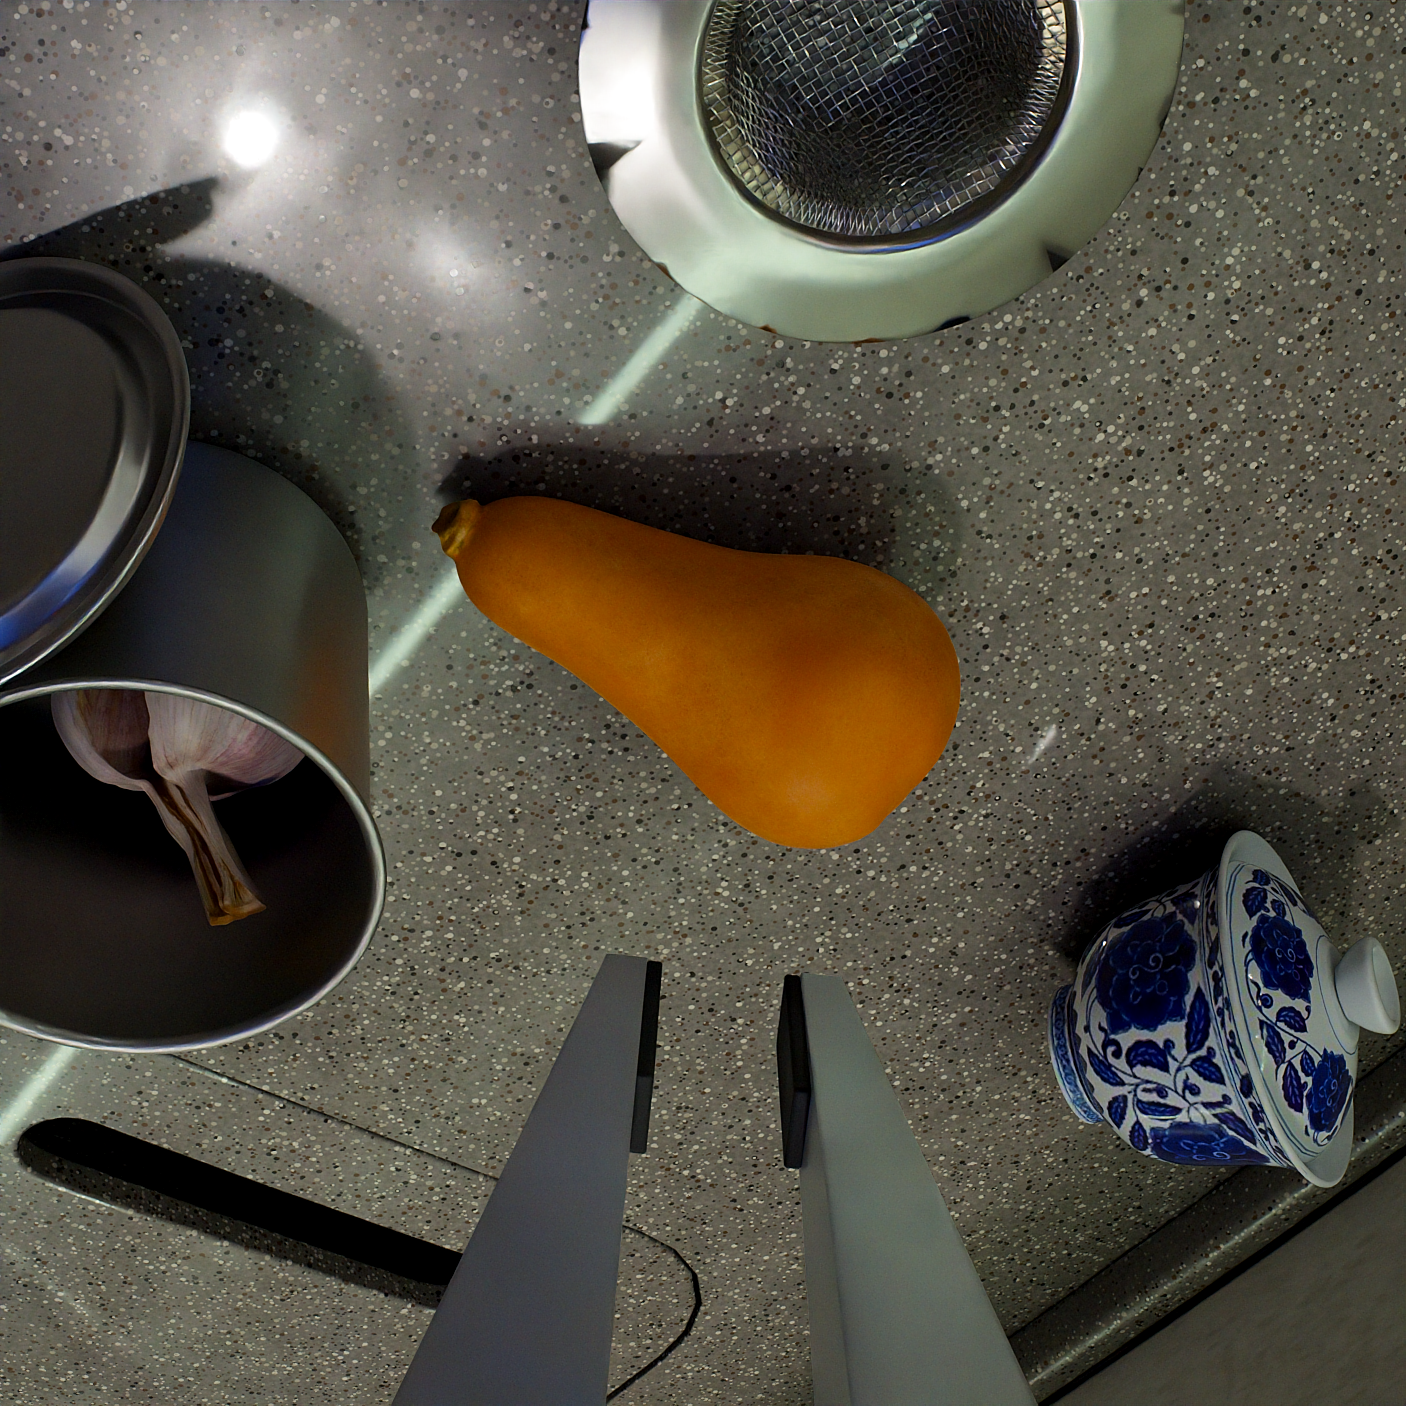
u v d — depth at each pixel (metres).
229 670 0.337
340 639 0.379
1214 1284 0.639
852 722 0.392
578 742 0.467
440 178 0.369
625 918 0.509
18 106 0.346
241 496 0.381
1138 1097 0.486
